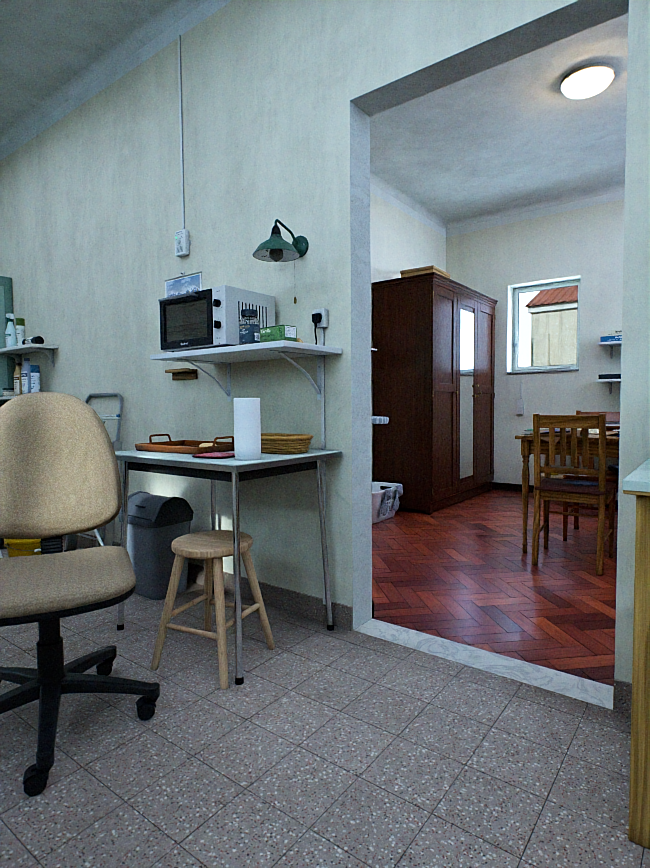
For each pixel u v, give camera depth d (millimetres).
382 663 1886
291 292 2278
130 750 1421
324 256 2161
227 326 2075
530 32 1684
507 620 2249
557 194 5019
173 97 2695
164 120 2748
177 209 2719
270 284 2351
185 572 2627
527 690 1700
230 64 2435
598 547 2830
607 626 2179
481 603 2443
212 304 2114
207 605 2083
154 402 2922
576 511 3825
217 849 1102
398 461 4556
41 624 1505
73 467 1731
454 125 3757
